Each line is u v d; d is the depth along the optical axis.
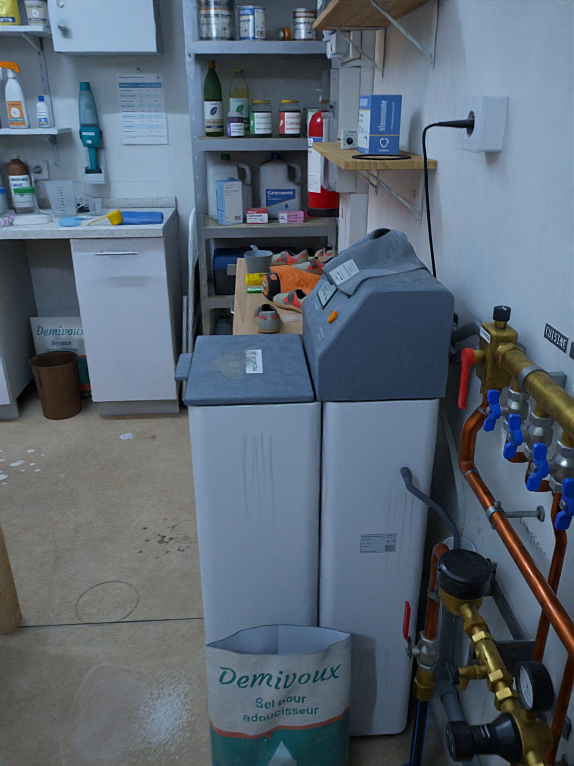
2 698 1.543
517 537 0.831
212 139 2.604
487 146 0.997
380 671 1.344
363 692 1.367
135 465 2.539
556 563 0.792
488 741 0.732
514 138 0.952
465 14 1.147
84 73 2.789
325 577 1.242
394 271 1.103
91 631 1.739
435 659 1.155
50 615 1.794
